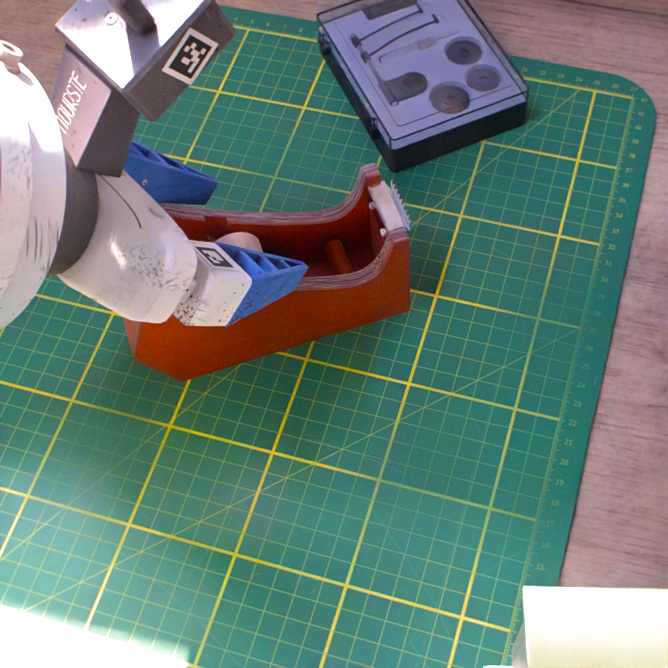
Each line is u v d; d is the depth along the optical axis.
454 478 0.486
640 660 0.275
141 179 0.464
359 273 0.502
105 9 0.360
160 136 0.597
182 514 0.486
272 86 0.611
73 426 0.511
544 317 0.525
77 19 0.363
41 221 0.329
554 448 0.491
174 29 0.349
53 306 0.545
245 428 0.505
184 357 0.502
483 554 0.468
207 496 0.489
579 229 0.550
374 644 0.452
